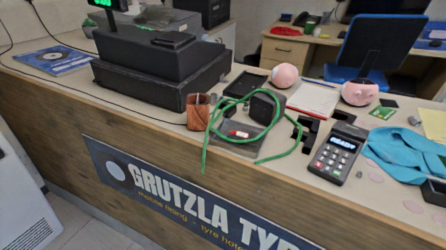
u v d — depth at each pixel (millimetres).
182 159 788
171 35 821
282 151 698
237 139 715
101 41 885
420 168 647
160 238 1239
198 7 2109
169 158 823
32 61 1124
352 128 688
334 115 843
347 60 1913
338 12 2464
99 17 1549
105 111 861
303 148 708
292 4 2610
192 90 851
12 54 1209
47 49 1241
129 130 852
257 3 2768
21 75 1046
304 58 2256
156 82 814
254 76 1067
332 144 666
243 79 1043
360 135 664
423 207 571
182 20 1549
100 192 1313
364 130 682
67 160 1289
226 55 1016
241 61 3229
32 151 1461
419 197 591
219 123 802
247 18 2904
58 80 1022
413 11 2107
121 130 878
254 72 1115
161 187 942
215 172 738
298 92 956
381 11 2176
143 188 1023
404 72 2411
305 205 624
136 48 819
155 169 892
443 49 1851
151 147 841
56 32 1473
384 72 2479
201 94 756
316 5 2517
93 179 1262
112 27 867
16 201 1206
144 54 815
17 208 1221
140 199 1096
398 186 612
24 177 1197
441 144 730
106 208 1399
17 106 1200
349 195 586
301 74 2376
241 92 953
